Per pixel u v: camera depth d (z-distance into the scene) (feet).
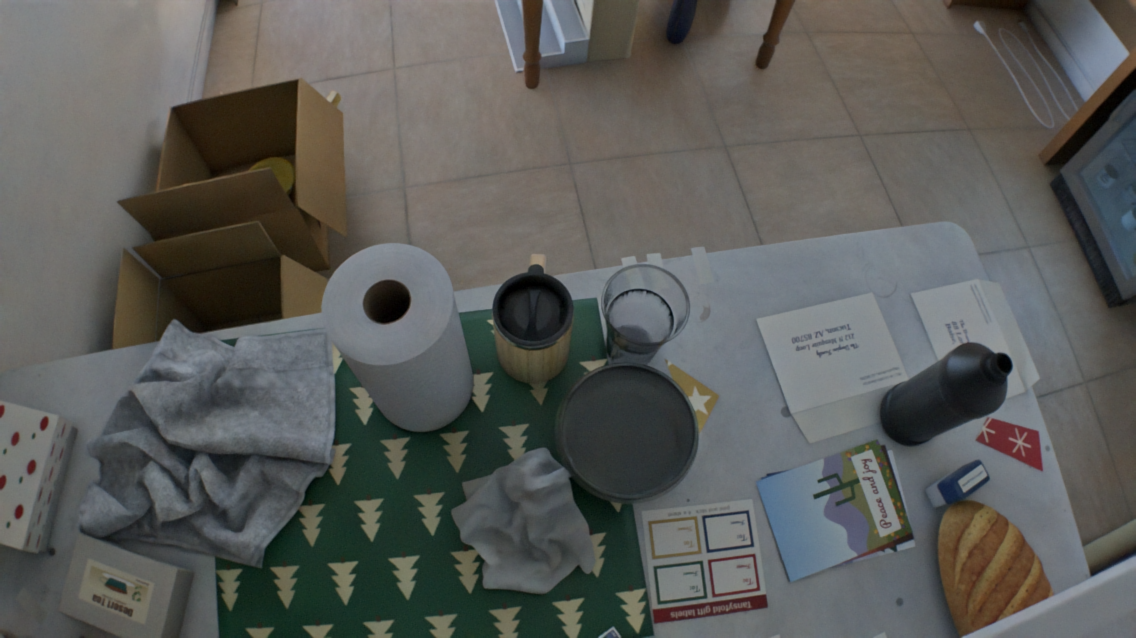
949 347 2.902
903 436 2.638
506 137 6.241
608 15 6.145
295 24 6.789
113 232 4.363
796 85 6.731
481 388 2.737
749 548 2.527
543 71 6.600
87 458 2.508
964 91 6.942
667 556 2.502
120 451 2.408
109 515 2.294
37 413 2.397
